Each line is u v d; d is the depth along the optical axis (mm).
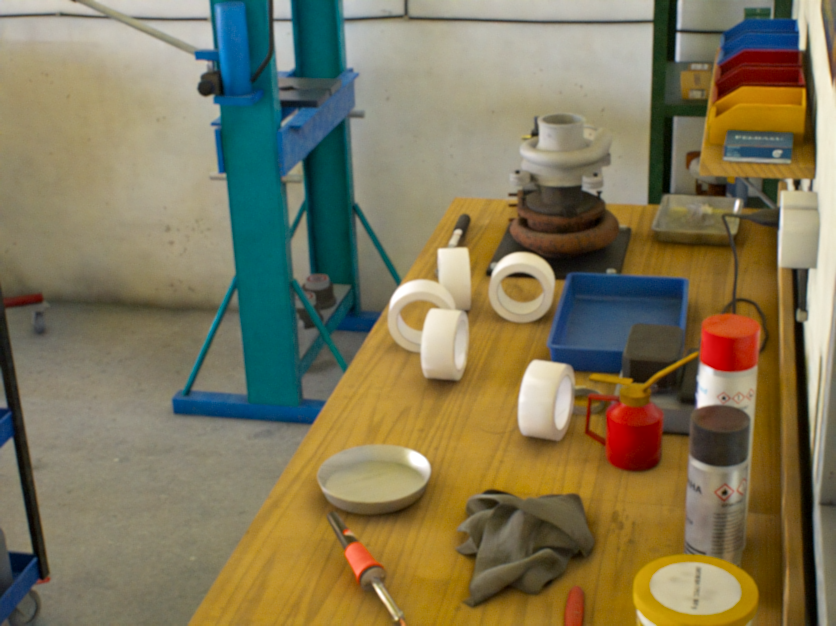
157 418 3911
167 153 4420
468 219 2742
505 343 2252
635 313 2336
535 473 1869
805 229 1878
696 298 2393
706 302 2376
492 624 1565
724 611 1393
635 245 2635
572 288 2400
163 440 3791
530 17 3986
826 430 1404
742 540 1570
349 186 4215
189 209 4482
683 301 2272
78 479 3612
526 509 1666
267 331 3761
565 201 2528
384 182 4292
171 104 4348
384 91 4174
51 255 4669
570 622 1543
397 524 1764
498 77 4078
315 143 3793
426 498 1820
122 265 4623
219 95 3430
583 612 1566
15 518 3446
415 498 1786
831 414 1396
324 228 4336
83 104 4417
